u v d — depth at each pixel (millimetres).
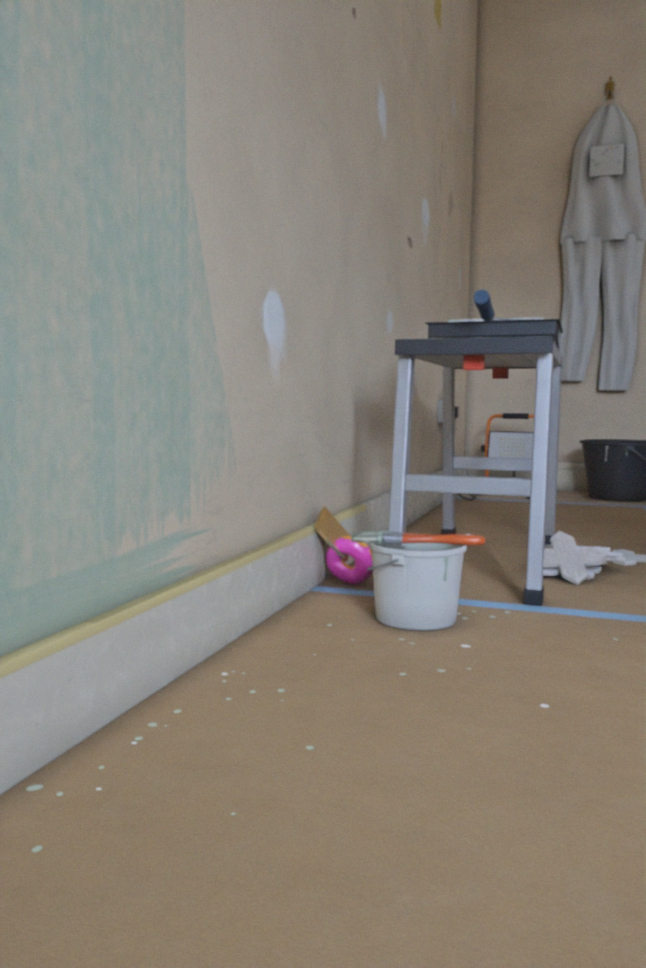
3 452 735
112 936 535
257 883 595
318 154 1528
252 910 563
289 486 1455
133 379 940
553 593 1530
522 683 1031
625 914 563
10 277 733
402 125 2170
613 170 3173
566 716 922
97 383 871
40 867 613
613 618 1352
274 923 550
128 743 838
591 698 980
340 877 604
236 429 1223
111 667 890
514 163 3390
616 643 1209
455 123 2970
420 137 2397
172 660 1024
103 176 865
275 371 1366
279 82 1327
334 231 1642
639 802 723
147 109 943
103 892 583
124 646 914
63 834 660
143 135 937
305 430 1525
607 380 3291
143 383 961
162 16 966
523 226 3402
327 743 843
